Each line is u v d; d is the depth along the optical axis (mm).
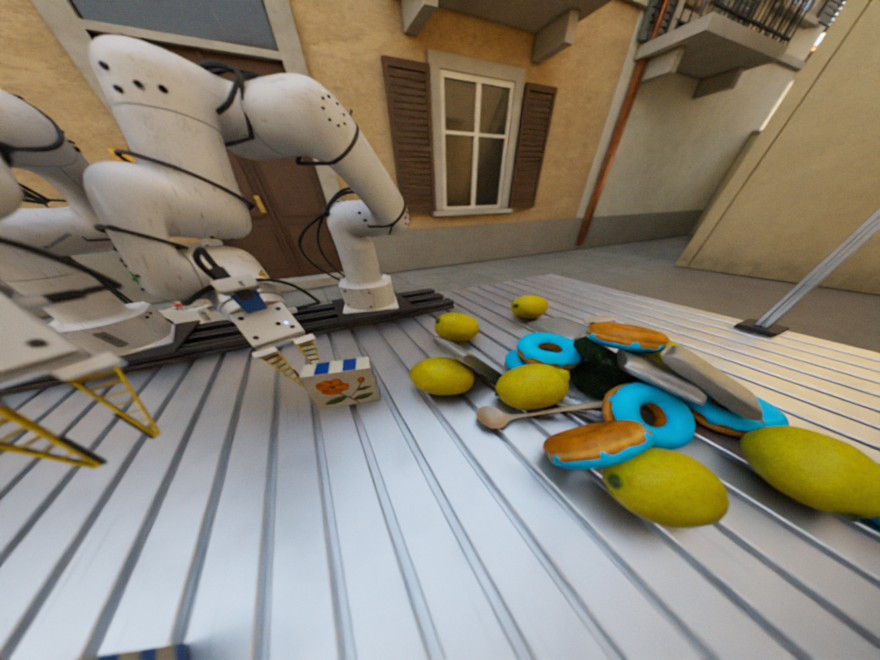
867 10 1932
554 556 198
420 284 3102
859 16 1967
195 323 563
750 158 2640
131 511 238
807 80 2227
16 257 341
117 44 204
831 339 1650
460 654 157
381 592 183
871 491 189
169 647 153
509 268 3722
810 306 2141
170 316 1894
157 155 239
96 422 342
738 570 188
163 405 374
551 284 851
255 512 234
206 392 400
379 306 595
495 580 187
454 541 209
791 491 214
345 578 190
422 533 215
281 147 300
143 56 211
